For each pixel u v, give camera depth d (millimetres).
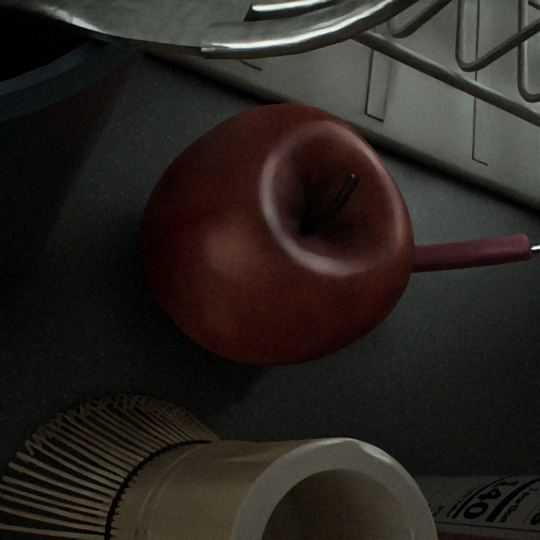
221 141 163
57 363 181
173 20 75
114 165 203
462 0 252
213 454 104
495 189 269
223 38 72
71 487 136
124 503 119
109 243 196
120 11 77
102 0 78
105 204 199
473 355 246
